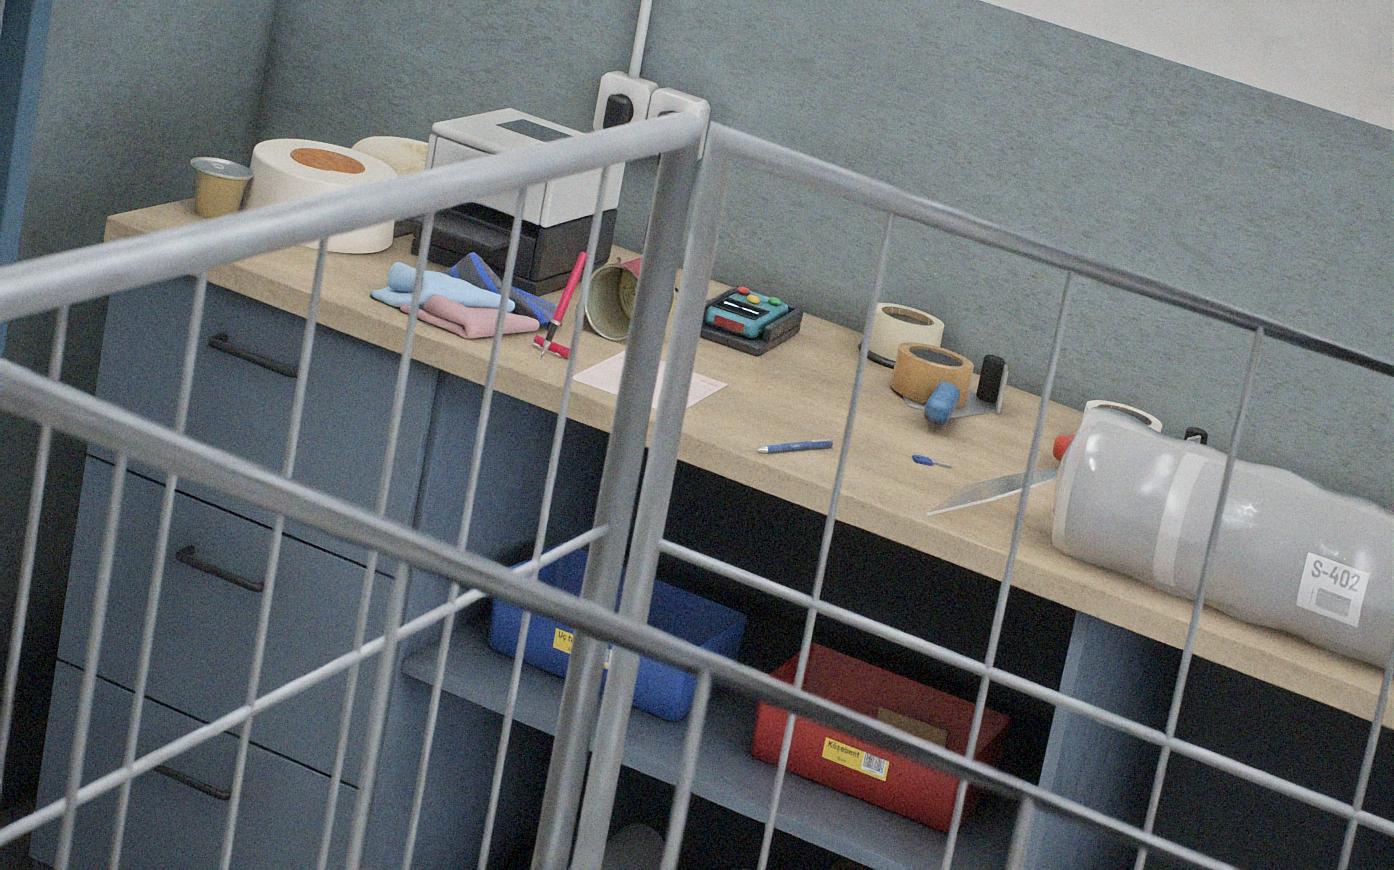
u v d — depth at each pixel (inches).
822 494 153.19
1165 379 176.62
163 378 167.75
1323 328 172.87
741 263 185.44
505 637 169.47
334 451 164.37
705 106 184.33
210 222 51.08
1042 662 180.98
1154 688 170.83
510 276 62.42
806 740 163.40
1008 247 66.65
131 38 180.67
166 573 169.28
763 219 184.55
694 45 184.77
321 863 61.12
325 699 166.54
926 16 179.16
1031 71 177.24
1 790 188.09
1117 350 177.46
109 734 172.04
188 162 190.07
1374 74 170.02
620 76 185.22
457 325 161.78
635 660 71.33
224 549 167.70
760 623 184.49
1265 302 173.90
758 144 68.41
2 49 128.82
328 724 166.67
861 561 184.42
